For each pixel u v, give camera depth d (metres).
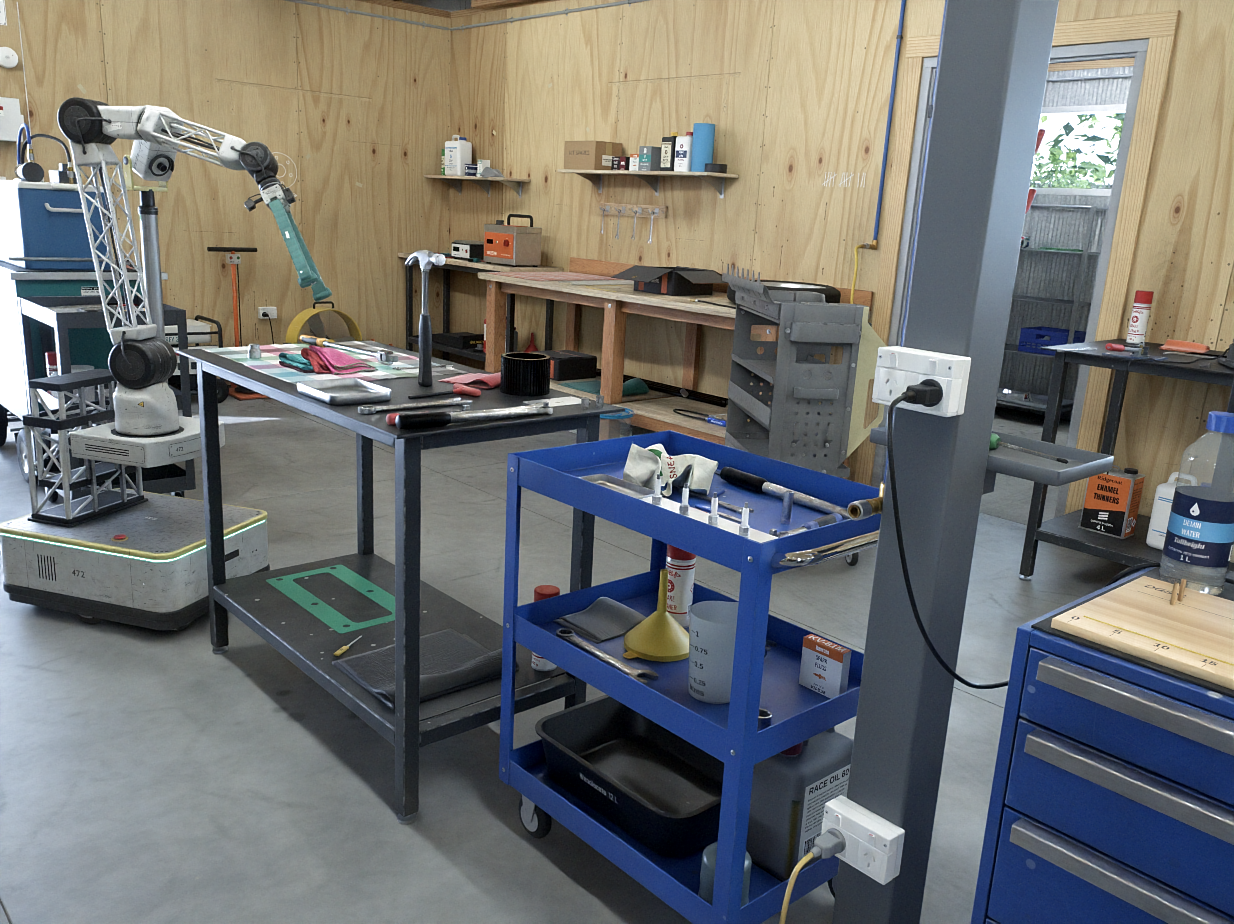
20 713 2.663
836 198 5.241
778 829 1.928
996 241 1.322
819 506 1.964
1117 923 1.227
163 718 2.671
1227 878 1.128
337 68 7.063
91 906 1.978
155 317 3.366
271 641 2.705
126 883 2.046
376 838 2.222
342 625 2.755
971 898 2.136
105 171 3.017
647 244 6.312
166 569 3.052
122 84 6.218
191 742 2.564
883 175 4.993
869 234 5.123
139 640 3.113
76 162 3.014
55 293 4.370
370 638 2.688
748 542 1.602
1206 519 1.375
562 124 6.762
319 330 6.947
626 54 6.235
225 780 2.409
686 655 2.087
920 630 1.368
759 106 5.533
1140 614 1.291
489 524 4.386
